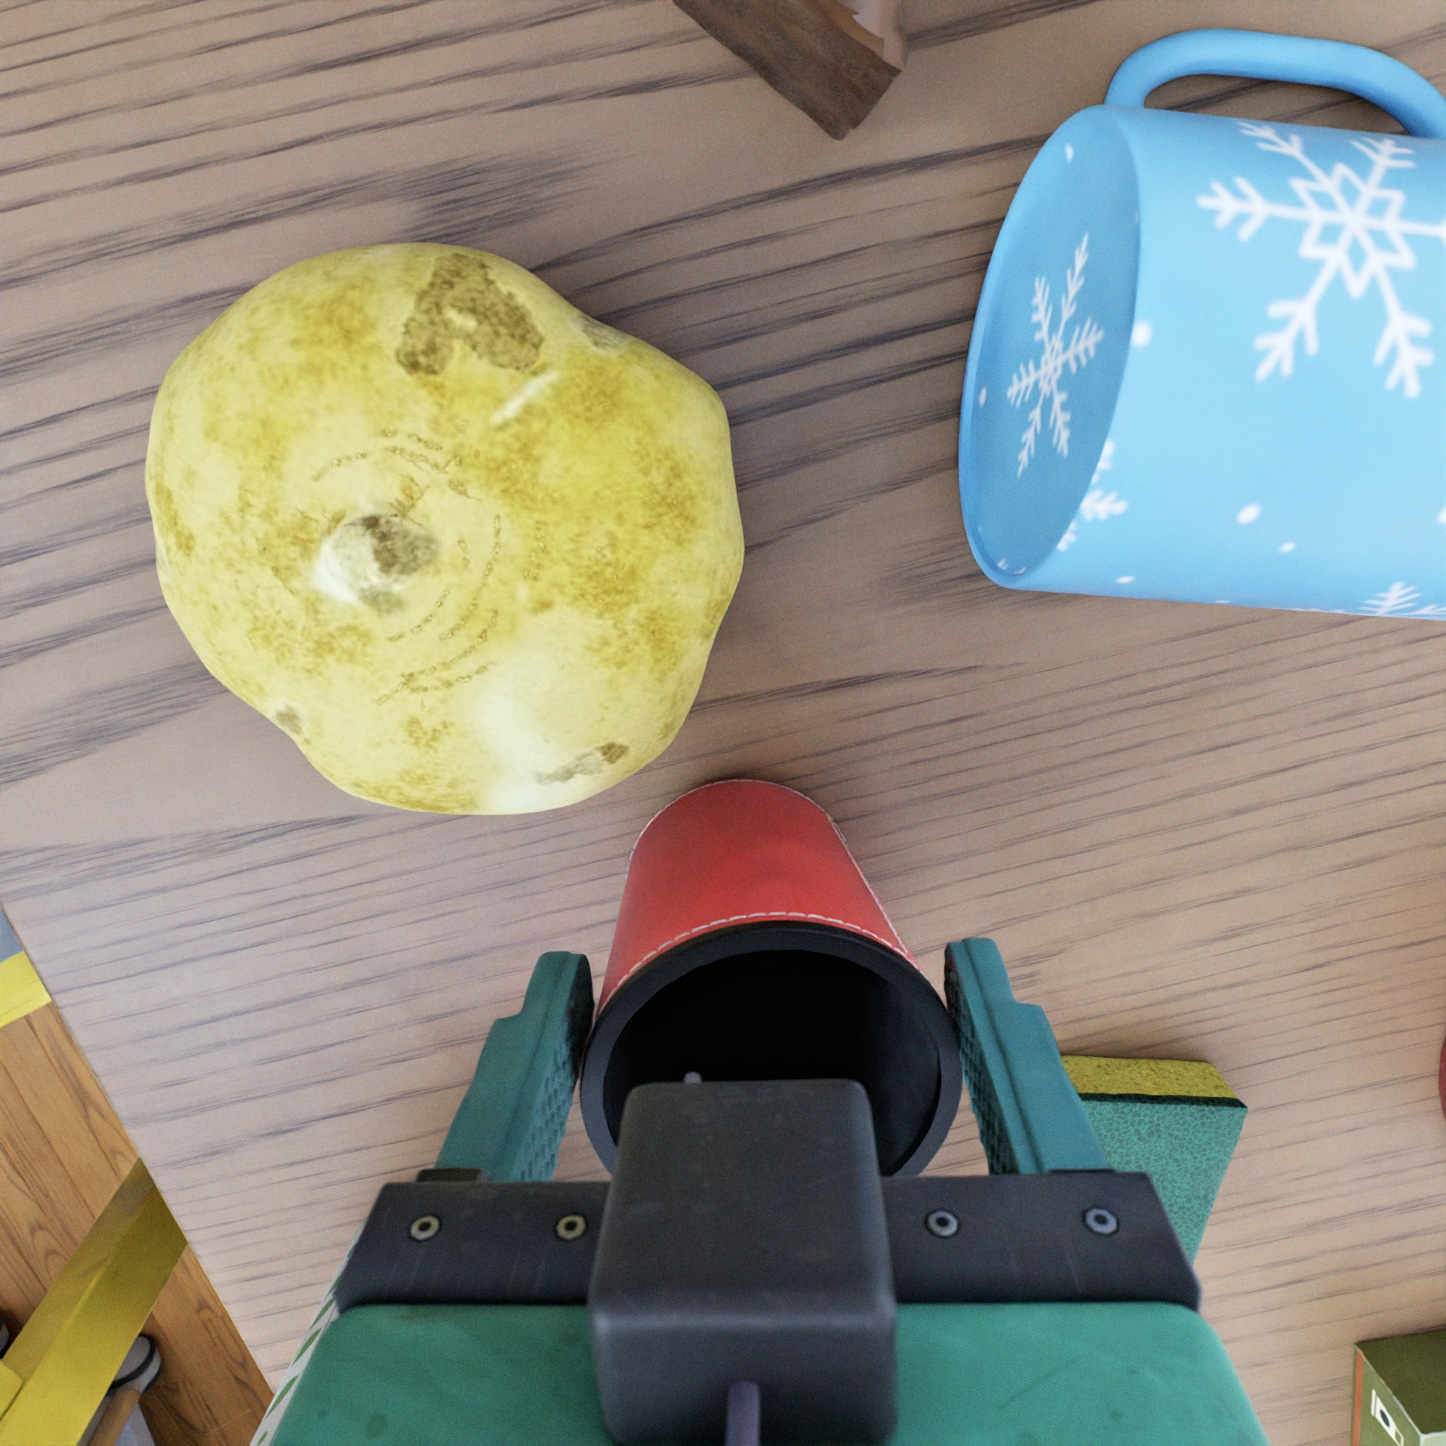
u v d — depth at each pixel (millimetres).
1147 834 303
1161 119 175
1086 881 308
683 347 250
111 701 273
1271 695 290
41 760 278
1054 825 301
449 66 227
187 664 271
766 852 233
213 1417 1404
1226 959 320
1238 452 173
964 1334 115
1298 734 295
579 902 301
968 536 244
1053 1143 159
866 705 285
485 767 206
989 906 309
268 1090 319
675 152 235
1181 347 164
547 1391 112
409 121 230
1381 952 323
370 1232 136
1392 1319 380
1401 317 166
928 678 283
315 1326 294
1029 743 291
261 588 187
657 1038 260
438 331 180
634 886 252
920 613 276
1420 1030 334
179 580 193
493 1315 122
